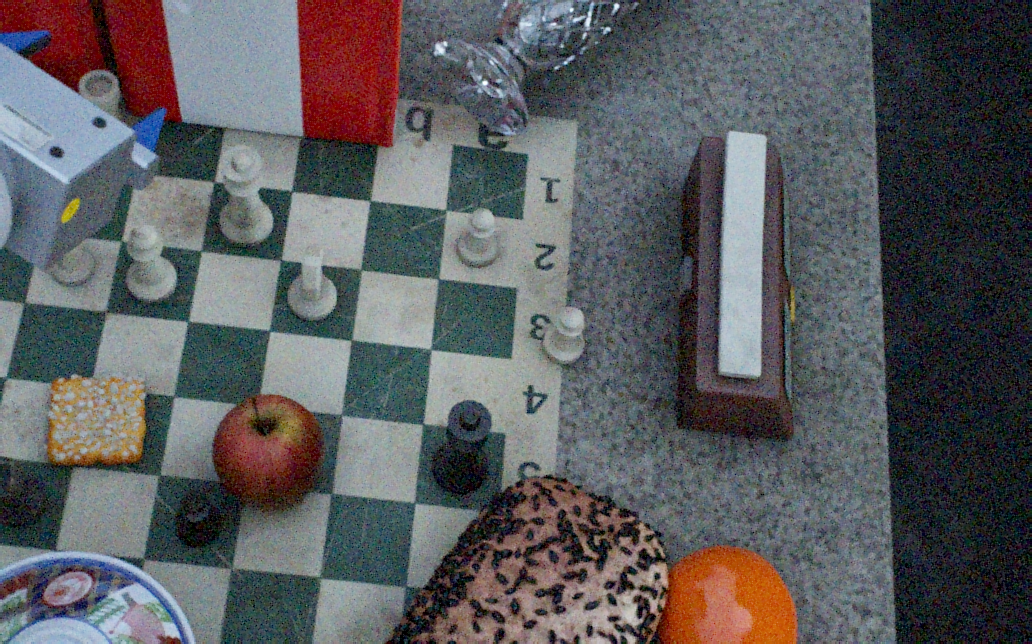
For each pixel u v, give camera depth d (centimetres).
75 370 89.7
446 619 76.6
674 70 104.1
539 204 98.2
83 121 69.9
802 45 106.3
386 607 85.5
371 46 89.6
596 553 79.2
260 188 96.4
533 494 80.9
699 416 90.5
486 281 95.3
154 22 88.7
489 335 93.7
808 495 91.4
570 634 76.7
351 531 87.2
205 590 84.8
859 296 97.9
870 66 106.3
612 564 79.1
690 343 91.0
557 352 92.7
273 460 82.2
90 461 86.7
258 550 86.2
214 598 84.7
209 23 88.4
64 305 91.4
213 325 91.9
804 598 88.6
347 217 96.2
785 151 102.2
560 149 100.2
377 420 90.4
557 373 93.1
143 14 88.2
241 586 85.1
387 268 94.9
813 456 92.6
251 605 84.7
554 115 101.4
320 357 91.8
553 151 100.1
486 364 92.8
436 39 103.0
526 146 100.0
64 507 86.0
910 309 182.2
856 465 92.6
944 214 188.7
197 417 89.2
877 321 97.3
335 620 84.9
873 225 100.4
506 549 78.3
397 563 86.7
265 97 94.3
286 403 84.4
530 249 96.7
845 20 107.7
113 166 70.4
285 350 91.7
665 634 81.7
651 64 104.1
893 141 192.7
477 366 92.7
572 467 90.5
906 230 187.0
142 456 87.8
